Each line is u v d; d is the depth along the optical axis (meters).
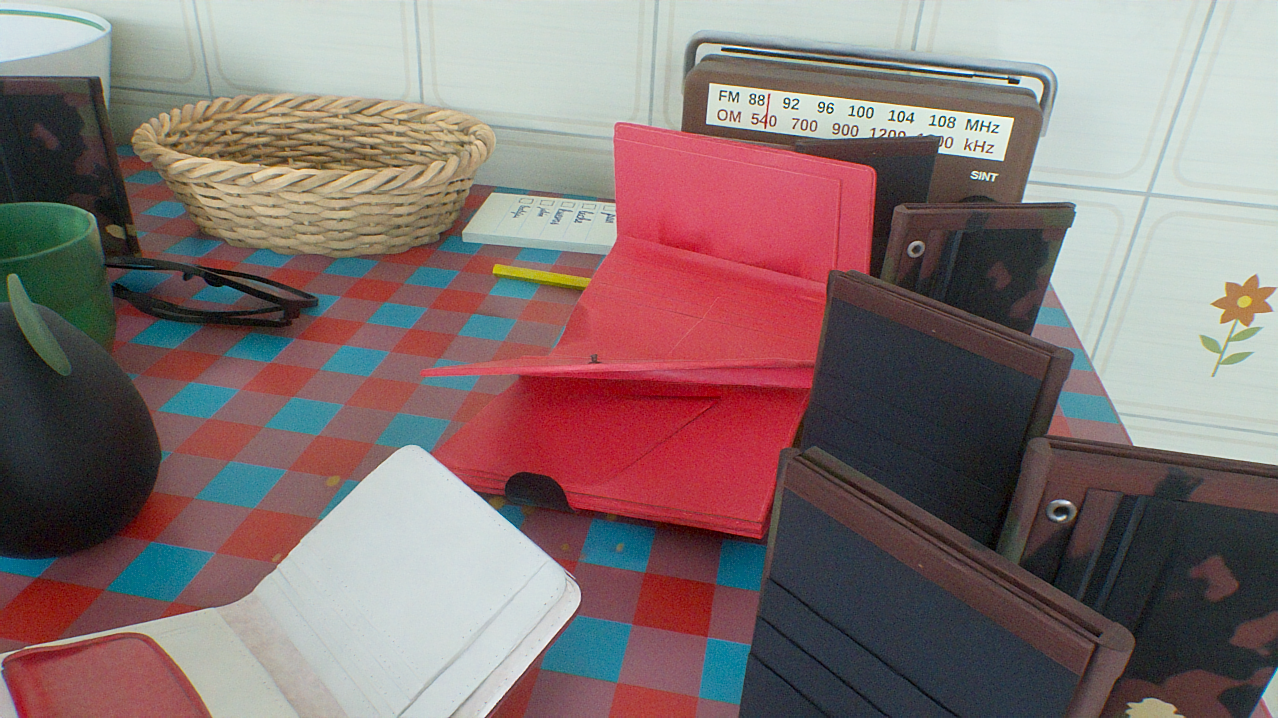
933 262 0.450
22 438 0.343
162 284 0.603
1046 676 0.210
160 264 0.543
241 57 0.799
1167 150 0.703
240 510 0.412
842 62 0.656
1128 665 0.294
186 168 0.610
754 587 0.387
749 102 0.628
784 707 0.281
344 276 0.628
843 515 0.243
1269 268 0.732
